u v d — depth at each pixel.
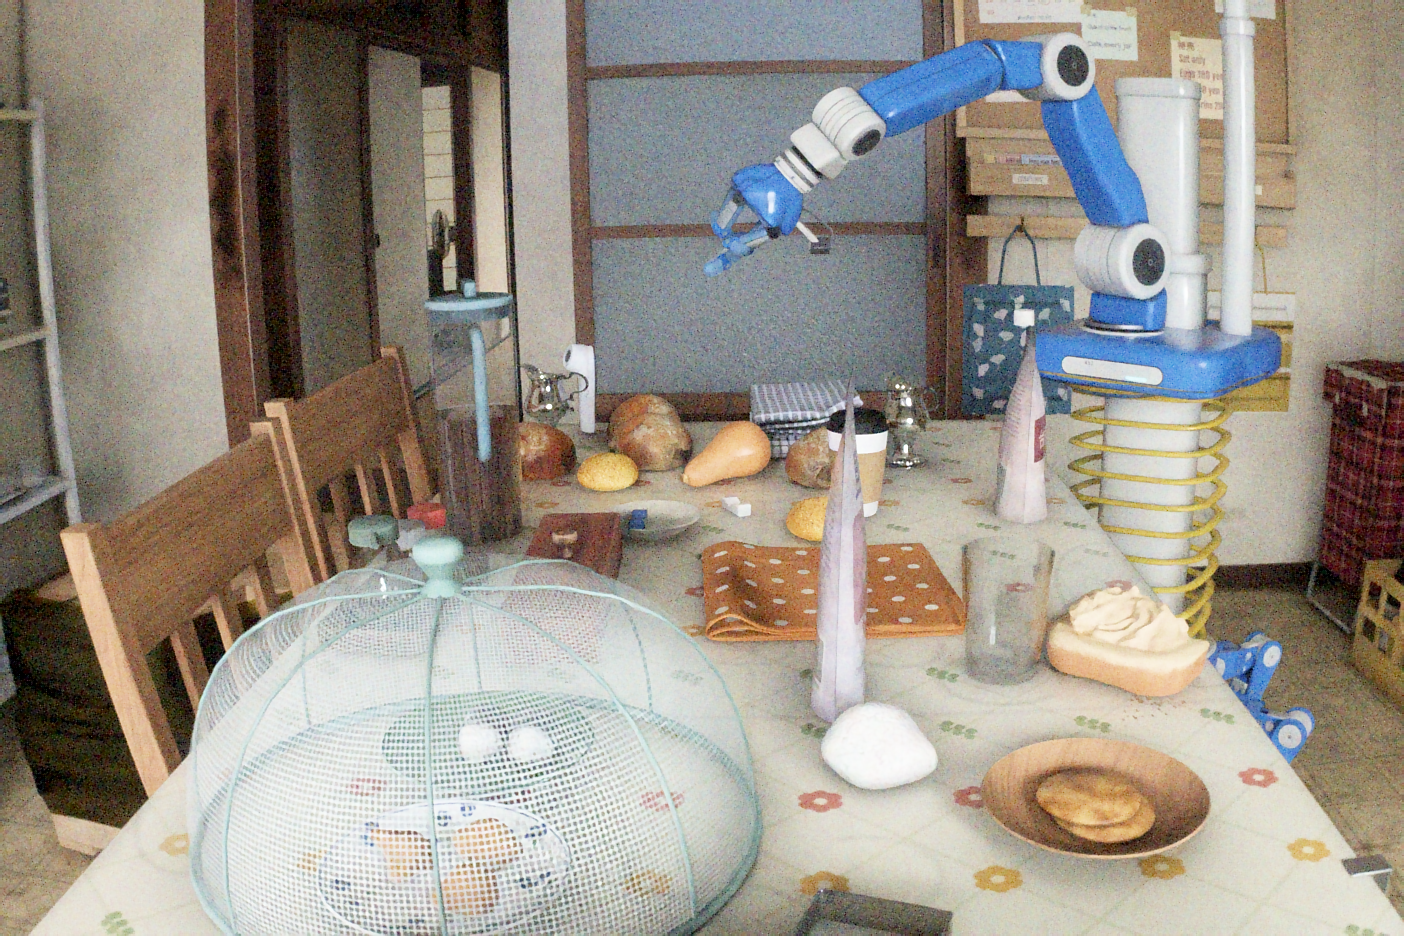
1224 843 0.600
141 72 2.689
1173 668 0.780
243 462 1.051
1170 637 0.800
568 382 4.089
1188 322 1.714
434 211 7.578
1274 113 2.549
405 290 5.515
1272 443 2.769
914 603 0.974
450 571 0.618
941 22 2.585
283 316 4.062
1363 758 1.936
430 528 1.024
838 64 2.627
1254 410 2.703
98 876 0.577
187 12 2.644
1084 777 0.656
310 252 4.281
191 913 0.554
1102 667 0.807
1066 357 1.620
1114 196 1.565
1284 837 0.597
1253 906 0.537
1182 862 0.587
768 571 1.060
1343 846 0.577
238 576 1.790
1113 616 0.832
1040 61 1.475
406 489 4.000
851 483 0.751
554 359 4.071
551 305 4.024
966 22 2.553
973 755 0.730
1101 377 1.589
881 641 0.918
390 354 1.572
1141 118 1.682
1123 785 0.643
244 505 1.040
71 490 2.428
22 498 2.260
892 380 1.453
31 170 2.767
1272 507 2.811
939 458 1.472
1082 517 1.214
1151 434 1.781
